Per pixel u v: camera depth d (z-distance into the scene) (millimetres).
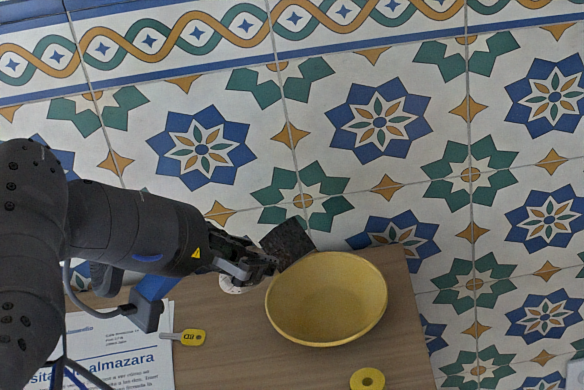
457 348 1329
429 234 1163
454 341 1317
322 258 1072
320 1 910
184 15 875
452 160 1094
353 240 1135
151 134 952
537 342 1370
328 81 975
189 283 1069
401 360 1002
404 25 956
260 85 953
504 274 1250
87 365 963
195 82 928
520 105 1068
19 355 502
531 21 996
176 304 1043
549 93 1068
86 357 972
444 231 1167
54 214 643
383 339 1023
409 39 969
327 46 946
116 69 889
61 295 585
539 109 1079
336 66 965
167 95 927
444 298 1250
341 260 1074
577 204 1200
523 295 1290
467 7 963
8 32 823
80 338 991
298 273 1060
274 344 1009
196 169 999
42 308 550
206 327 1020
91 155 946
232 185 1028
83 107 905
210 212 1044
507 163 1121
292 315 1031
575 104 1089
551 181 1160
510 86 1046
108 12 846
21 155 646
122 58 883
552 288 1297
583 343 1403
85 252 728
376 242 1148
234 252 909
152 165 978
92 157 948
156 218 787
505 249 1218
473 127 1070
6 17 807
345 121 1015
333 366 991
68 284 768
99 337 995
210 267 859
